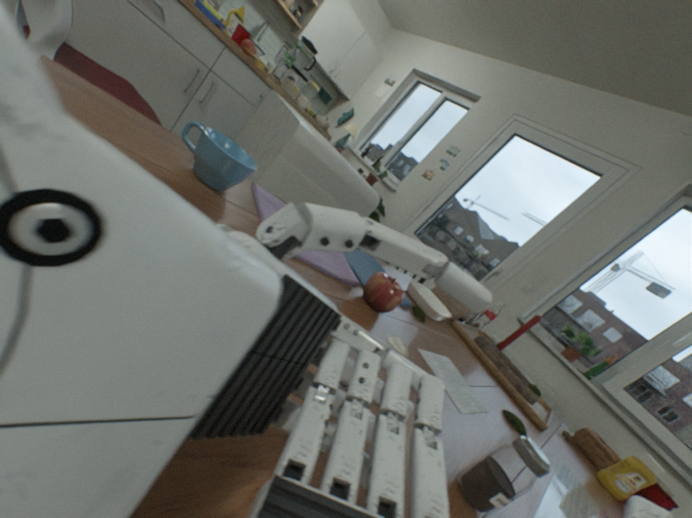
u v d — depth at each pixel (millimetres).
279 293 62
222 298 50
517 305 2229
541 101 2621
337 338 184
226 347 55
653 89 2024
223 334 53
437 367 563
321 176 928
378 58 4165
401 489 128
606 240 2034
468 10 2794
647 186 1996
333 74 4040
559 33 2236
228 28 1808
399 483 129
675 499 1534
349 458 133
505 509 358
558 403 1831
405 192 3210
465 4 2762
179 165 415
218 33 1506
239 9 1785
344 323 185
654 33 1750
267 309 60
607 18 1885
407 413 178
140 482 52
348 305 478
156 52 1467
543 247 2250
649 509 125
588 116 2353
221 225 123
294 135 837
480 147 2837
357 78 4215
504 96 2857
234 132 1855
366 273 688
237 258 51
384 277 532
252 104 1798
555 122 2491
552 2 2083
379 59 4179
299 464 126
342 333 184
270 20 3649
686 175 1899
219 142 459
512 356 2051
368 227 148
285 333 134
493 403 660
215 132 444
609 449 1037
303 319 140
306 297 135
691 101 1897
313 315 146
